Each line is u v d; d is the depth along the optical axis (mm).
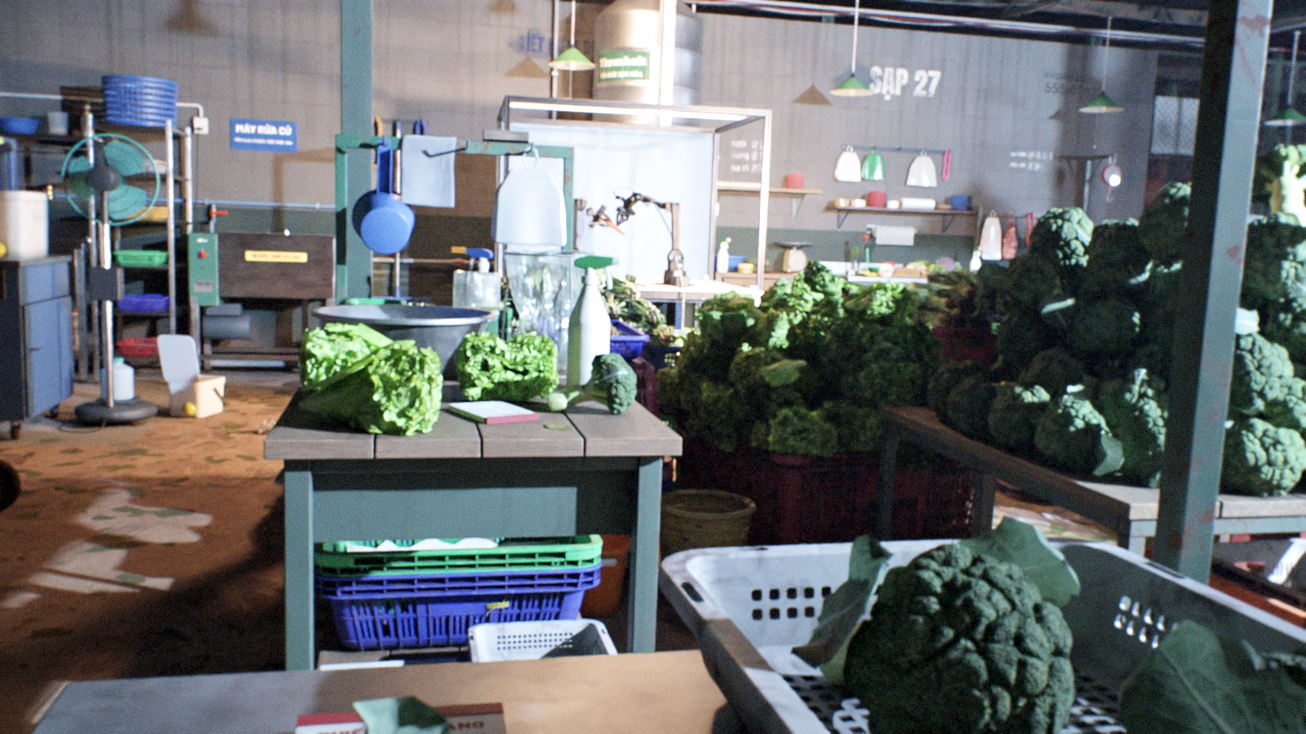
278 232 7255
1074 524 4102
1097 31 8285
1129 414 2229
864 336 3283
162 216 6740
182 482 4238
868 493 3211
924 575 477
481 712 542
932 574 480
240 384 6733
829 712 559
